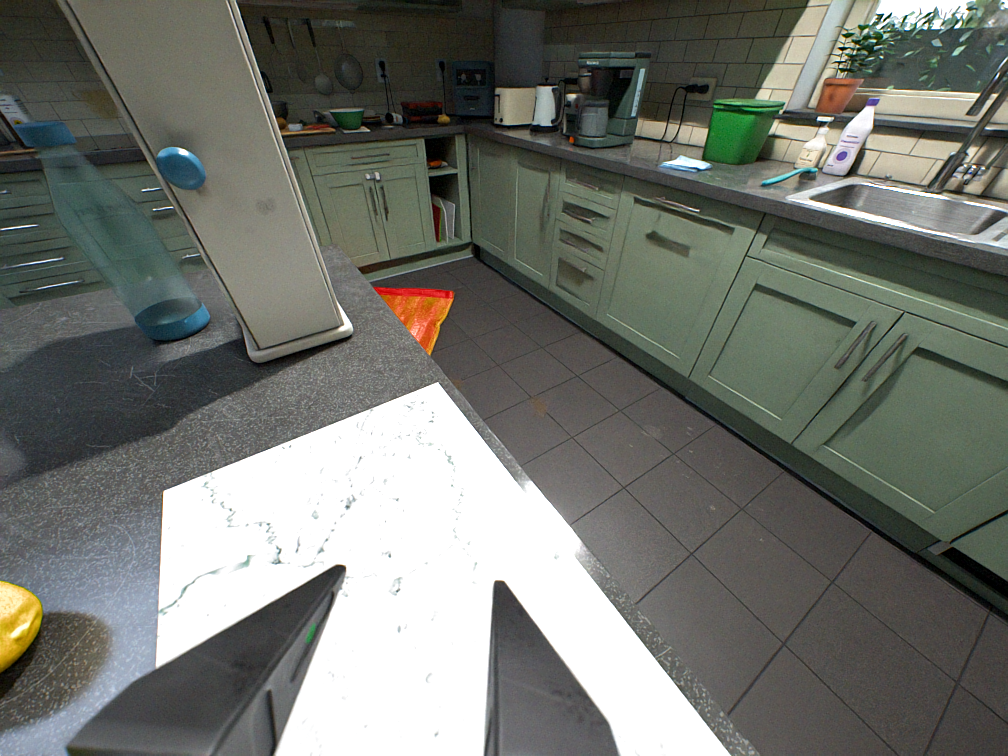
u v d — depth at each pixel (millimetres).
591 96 1838
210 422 421
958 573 1138
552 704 83
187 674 79
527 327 2227
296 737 226
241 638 91
